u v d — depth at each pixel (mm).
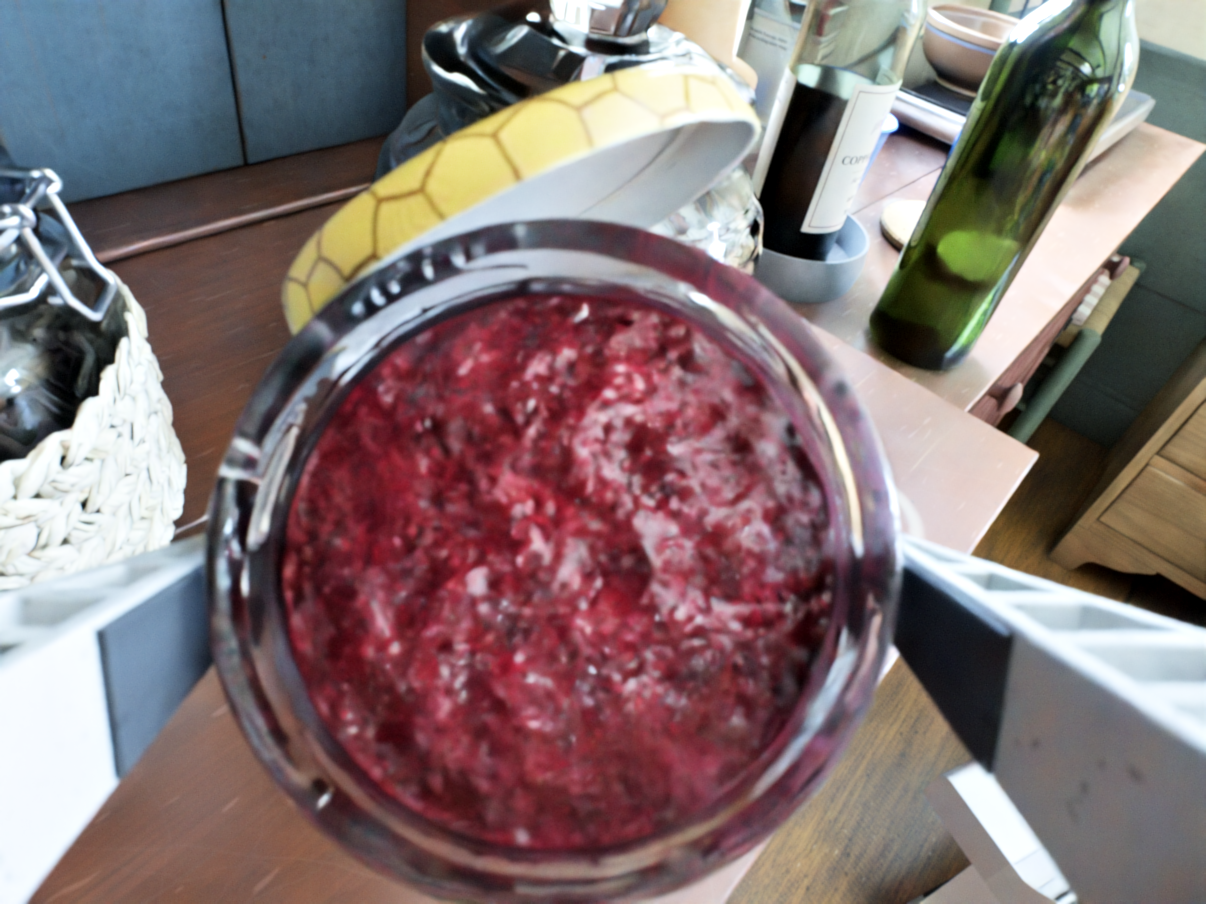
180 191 473
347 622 97
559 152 93
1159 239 1708
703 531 96
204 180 487
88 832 219
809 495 104
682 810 94
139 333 248
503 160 93
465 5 498
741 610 96
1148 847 58
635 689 91
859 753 1233
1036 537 1676
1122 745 60
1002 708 77
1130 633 74
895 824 1159
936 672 89
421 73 553
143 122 447
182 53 442
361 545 97
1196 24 1520
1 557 205
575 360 104
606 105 96
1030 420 1530
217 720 248
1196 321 1729
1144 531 1481
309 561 100
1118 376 1880
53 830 66
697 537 96
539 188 132
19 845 62
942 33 870
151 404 255
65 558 222
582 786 91
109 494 228
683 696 93
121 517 240
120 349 234
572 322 111
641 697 91
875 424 422
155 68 436
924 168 840
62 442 207
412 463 99
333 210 488
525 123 94
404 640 94
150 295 396
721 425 103
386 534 96
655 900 232
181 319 386
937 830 1163
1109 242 778
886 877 1100
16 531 205
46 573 219
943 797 838
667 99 100
